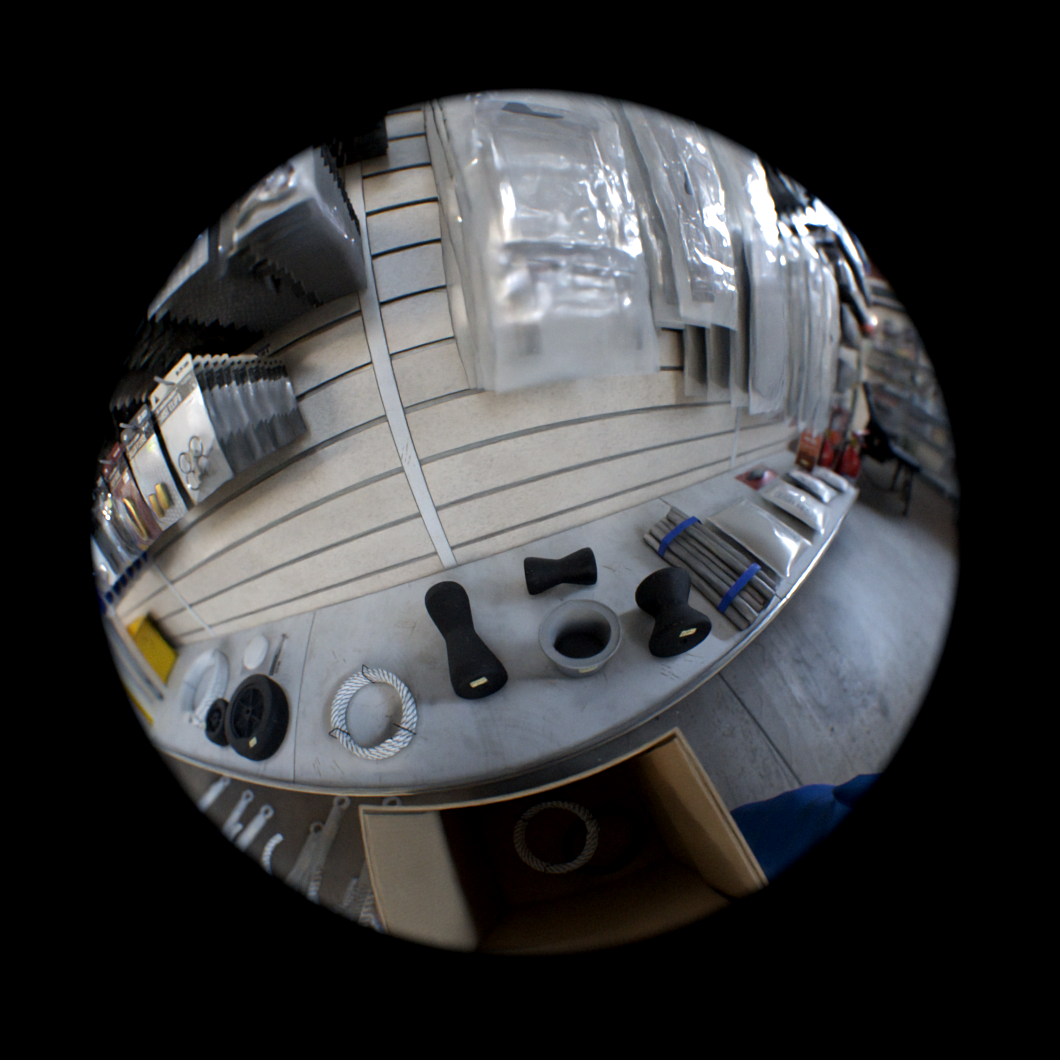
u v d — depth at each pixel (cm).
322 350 29.5
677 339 47.7
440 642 44.6
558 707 32.8
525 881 19.7
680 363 51.4
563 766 43.9
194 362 9.0
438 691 36.6
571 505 62.6
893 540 52.6
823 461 70.0
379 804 34.2
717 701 46.9
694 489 71.4
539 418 49.6
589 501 65.3
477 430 47.1
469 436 47.2
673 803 17.4
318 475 40.1
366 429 39.9
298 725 28.1
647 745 18.9
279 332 23.9
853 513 79.3
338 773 22.4
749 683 46.9
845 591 51.9
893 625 29.2
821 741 23.3
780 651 49.7
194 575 33.3
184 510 13.9
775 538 43.2
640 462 62.8
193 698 23.2
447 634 39.2
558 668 38.1
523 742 28.9
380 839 11.8
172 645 33.9
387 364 35.4
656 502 69.0
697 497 67.9
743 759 31.7
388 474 46.6
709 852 8.8
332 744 26.6
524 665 39.4
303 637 45.9
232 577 39.6
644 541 57.9
